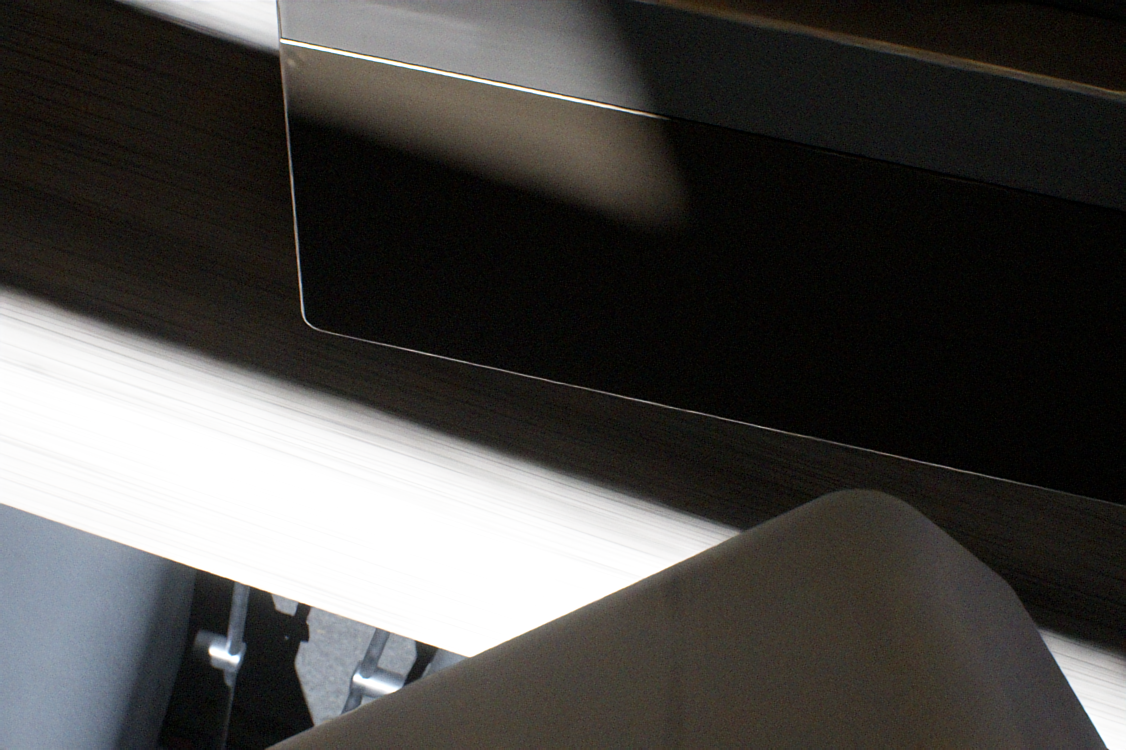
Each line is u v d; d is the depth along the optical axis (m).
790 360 0.272
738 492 0.311
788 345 0.270
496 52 0.245
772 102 0.241
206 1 0.263
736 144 0.247
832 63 0.235
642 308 0.271
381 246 0.273
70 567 1.675
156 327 0.313
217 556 0.354
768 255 0.259
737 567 0.143
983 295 0.256
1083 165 0.237
